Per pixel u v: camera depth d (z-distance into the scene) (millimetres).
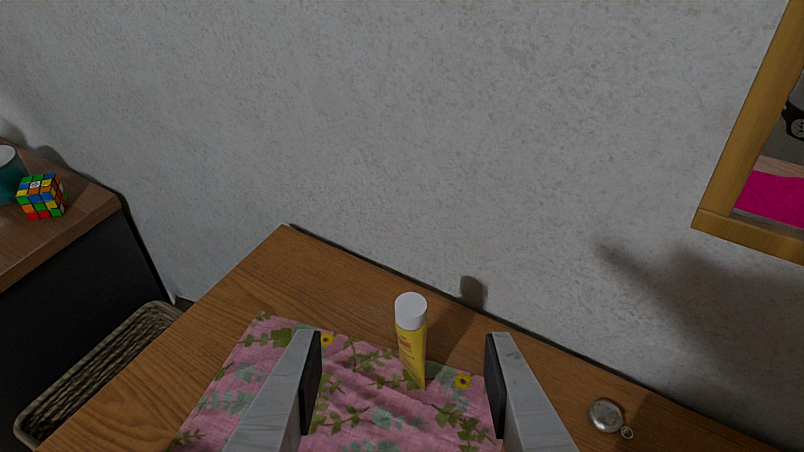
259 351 668
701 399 610
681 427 589
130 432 602
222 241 1007
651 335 594
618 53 438
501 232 621
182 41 723
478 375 637
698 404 617
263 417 154
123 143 985
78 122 1031
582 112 484
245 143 784
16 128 1215
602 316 615
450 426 595
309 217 809
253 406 158
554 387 625
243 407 618
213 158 854
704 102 425
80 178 1131
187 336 688
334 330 688
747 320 520
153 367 658
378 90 593
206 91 760
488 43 492
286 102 685
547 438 147
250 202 873
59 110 1044
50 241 1009
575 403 611
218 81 732
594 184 520
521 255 626
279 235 807
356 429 596
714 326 544
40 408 1065
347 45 579
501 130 540
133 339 1209
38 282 1029
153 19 728
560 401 613
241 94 723
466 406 611
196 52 721
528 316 682
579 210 547
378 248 764
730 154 416
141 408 621
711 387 592
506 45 484
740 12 378
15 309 1009
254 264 769
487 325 687
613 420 585
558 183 541
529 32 466
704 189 466
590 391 621
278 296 728
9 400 1063
